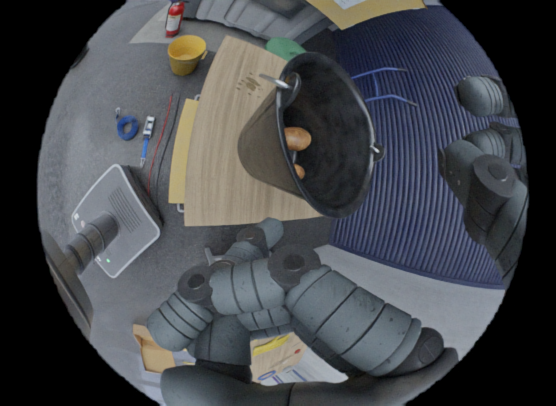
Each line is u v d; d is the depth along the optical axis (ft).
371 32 4.284
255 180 1.402
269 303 0.194
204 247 3.622
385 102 4.859
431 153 3.520
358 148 1.138
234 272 0.220
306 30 2.949
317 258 0.231
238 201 1.318
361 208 5.969
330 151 1.334
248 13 2.238
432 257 3.144
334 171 1.255
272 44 2.203
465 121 1.979
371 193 5.614
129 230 1.786
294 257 0.238
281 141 0.492
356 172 1.115
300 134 1.096
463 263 1.937
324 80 0.844
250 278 0.207
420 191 3.914
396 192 4.753
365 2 0.879
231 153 1.233
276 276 0.207
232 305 0.182
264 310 0.248
